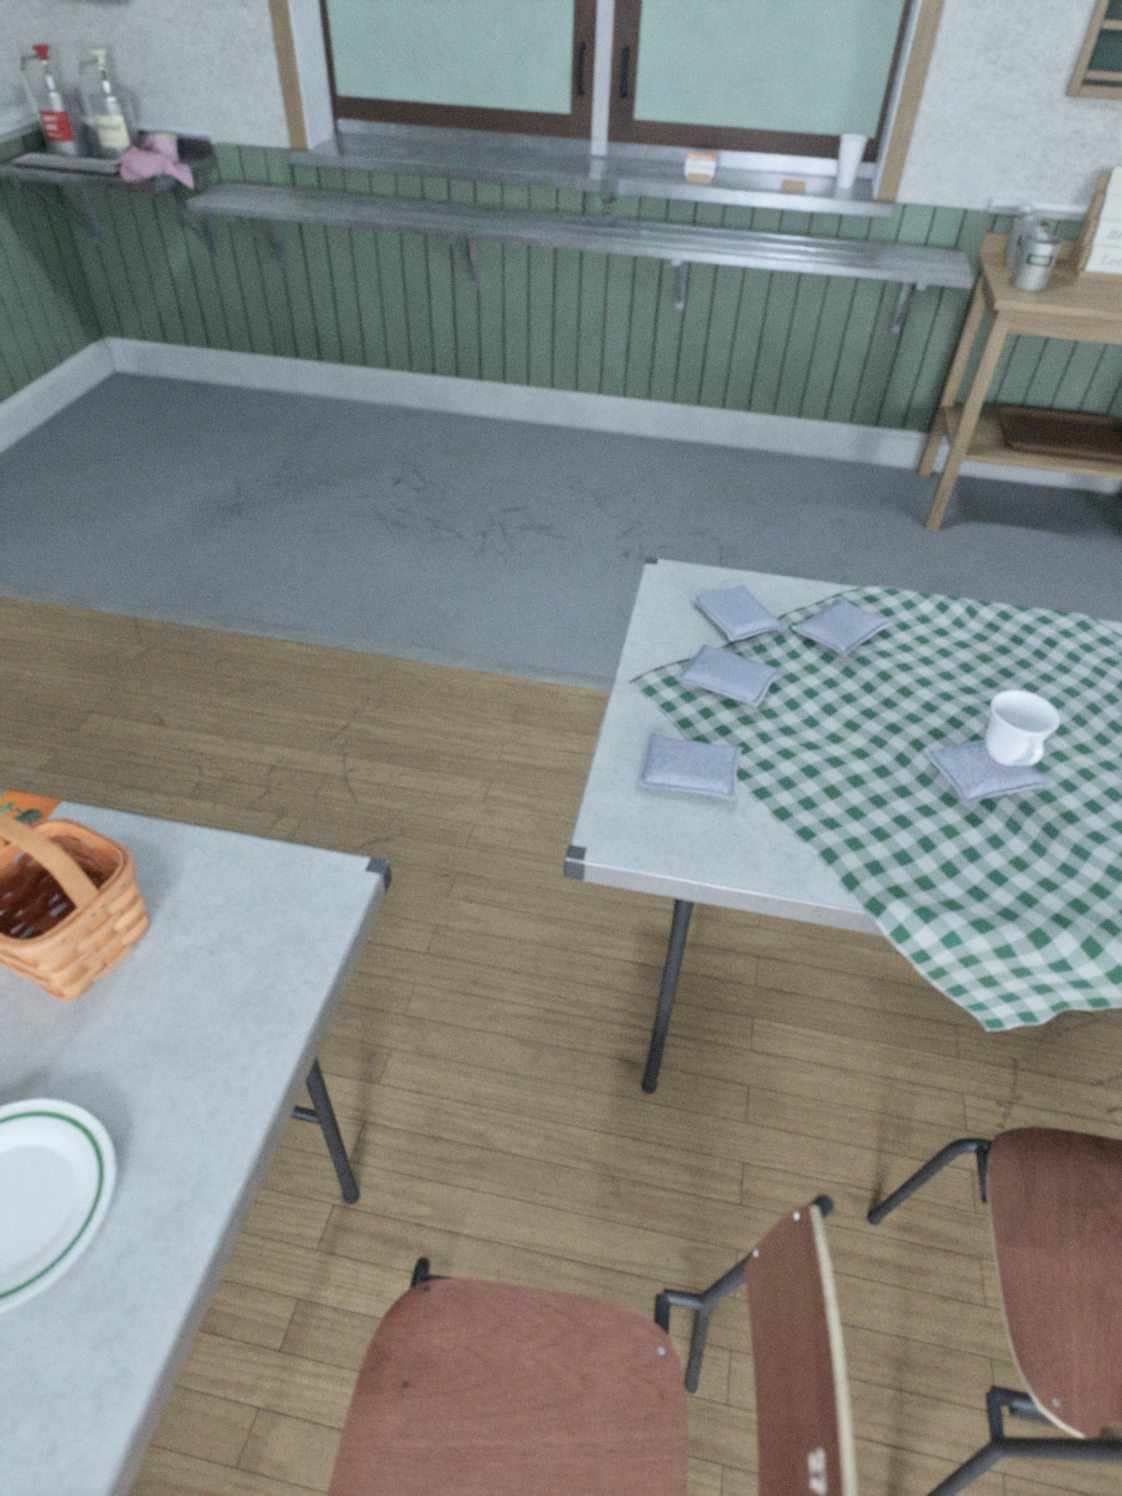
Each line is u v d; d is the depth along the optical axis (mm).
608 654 2762
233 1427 1394
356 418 3831
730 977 1981
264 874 1212
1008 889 1233
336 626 2817
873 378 3486
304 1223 1603
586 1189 1658
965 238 3125
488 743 2472
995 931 1178
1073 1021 1932
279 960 1120
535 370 3723
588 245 3023
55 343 3734
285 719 2514
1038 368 3349
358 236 3513
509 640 2795
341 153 3314
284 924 1158
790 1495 793
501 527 3256
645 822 1298
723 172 3294
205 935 1142
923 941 1189
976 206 3064
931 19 2760
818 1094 1800
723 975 1984
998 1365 1484
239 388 4001
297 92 3222
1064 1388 1080
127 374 4067
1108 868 1264
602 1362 1085
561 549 3166
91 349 3934
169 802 2286
